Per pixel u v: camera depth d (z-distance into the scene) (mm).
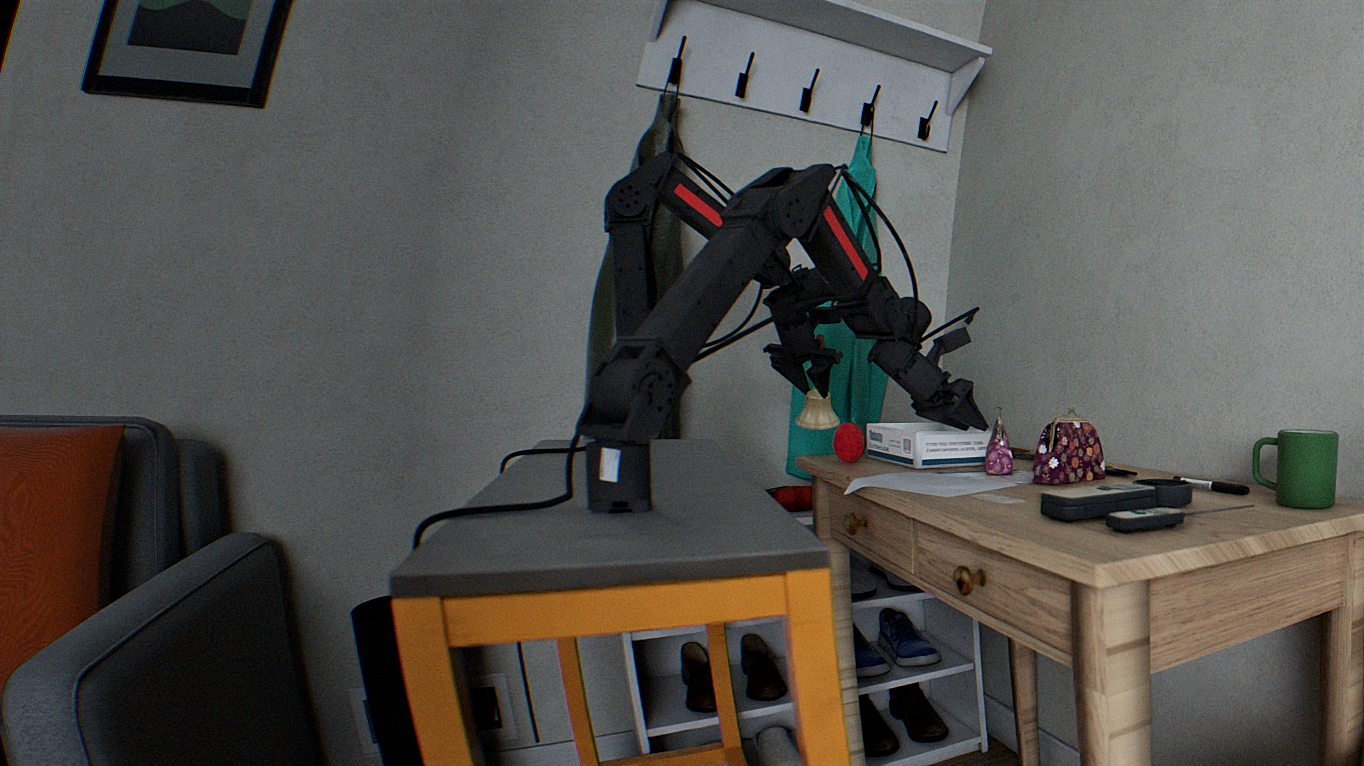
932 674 1449
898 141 1596
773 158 1341
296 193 481
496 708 830
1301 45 1119
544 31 856
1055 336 1466
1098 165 1402
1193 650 719
